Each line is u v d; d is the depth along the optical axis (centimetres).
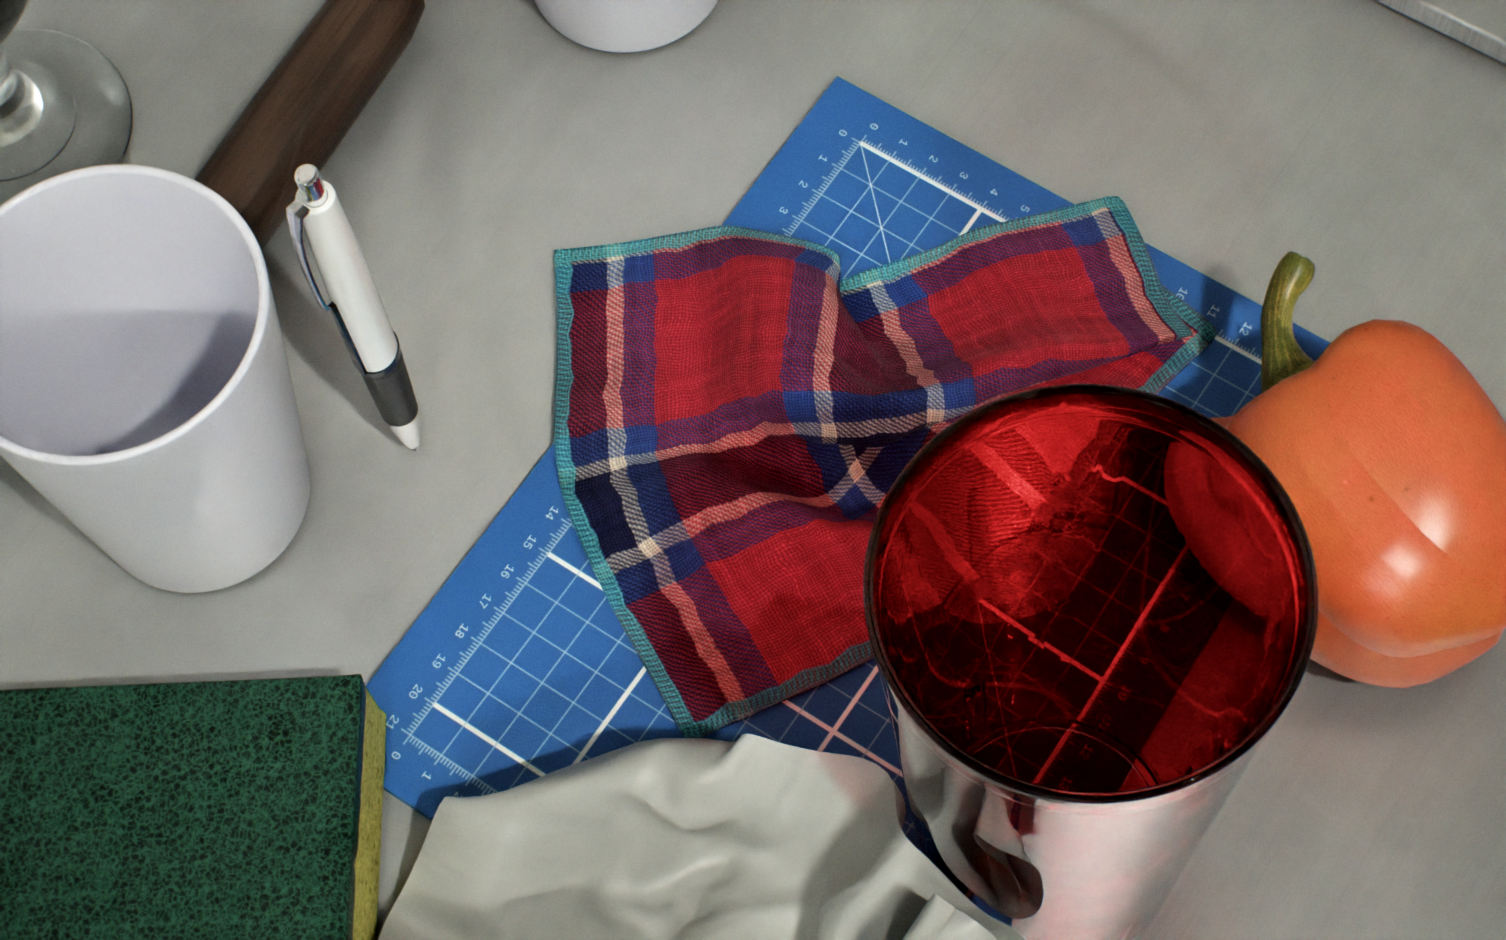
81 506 64.2
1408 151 75.0
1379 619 63.0
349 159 76.6
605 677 69.0
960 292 72.8
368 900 65.7
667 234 75.0
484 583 70.3
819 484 70.9
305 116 74.4
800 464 71.1
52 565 71.5
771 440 71.2
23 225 64.8
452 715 68.8
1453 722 67.7
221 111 77.5
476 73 77.6
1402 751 67.4
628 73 77.4
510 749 68.3
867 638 69.0
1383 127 75.3
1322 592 63.6
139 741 65.8
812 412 69.7
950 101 76.4
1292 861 66.4
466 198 75.8
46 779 65.6
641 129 76.5
